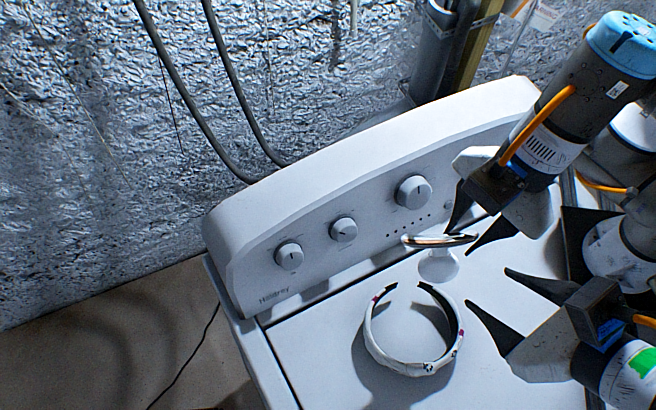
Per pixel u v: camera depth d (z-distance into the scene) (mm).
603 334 418
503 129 852
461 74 1204
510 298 844
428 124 818
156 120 1281
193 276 1914
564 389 775
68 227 1483
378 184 789
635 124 688
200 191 1616
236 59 1226
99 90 1124
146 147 1346
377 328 815
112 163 1343
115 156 1324
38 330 1804
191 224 1751
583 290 428
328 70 1412
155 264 1865
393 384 774
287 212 749
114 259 1717
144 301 1863
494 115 841
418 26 1416
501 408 760
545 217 521
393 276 859
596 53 409
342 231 776
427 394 768
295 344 801
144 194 1508
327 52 1340
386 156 786
